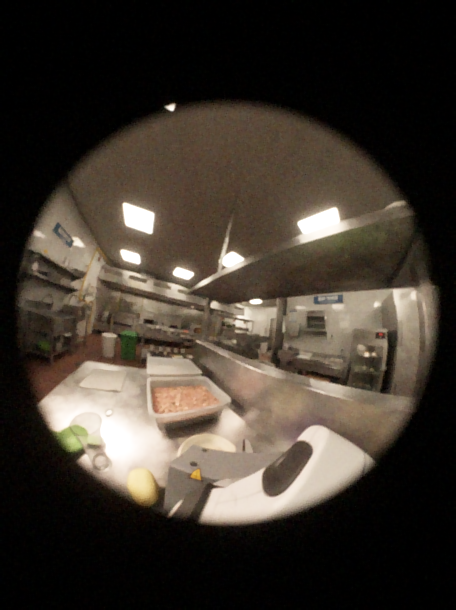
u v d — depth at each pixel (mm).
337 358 1482
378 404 90
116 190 768
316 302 2226
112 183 640
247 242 2031
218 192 1063
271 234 1685
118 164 437
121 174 576
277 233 1625
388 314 808
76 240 1058
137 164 533
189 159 616
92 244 1643
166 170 707
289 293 596
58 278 765
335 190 604
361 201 529
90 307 2146
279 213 1229
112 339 1803
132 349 2075
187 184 936
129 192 876
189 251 2570
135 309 4271
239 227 1676
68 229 742
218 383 560
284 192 896
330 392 197
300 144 327
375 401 103
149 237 2000
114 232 1648
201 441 231
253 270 443
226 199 1165
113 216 1221
